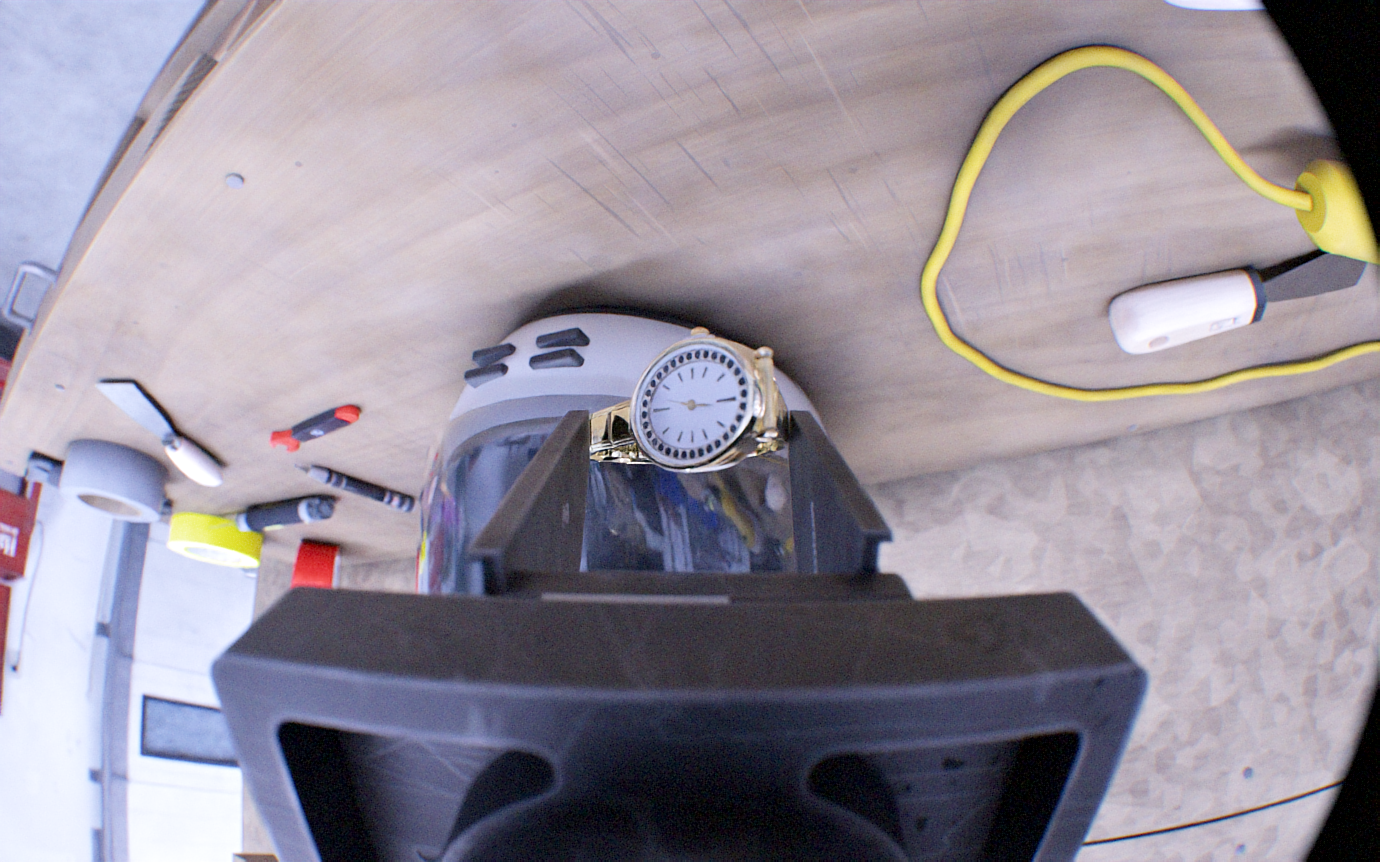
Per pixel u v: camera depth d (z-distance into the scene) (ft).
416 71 0.709
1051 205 0.834
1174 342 0.949
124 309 1.156
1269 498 1.254
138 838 7.473
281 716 0.224
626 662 0.220
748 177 0.874
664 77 0.722
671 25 0.649
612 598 0.288
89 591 8.000
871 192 0.876
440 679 0.211
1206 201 0.729
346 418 1.591
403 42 0.666
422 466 1.960
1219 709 1.208
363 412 1.622
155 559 8.858
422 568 3.029
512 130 0.808
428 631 0.240
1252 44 0.444
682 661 0.220
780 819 0.205
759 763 0.207
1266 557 1.226
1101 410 1.433
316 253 1.040
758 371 0.409
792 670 0.211
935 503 1.876
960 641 0.216
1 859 5.633
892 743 0.201
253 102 0.725
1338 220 0.453
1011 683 0.191
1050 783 0.214
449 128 0.802
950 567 1.799
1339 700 0.954
